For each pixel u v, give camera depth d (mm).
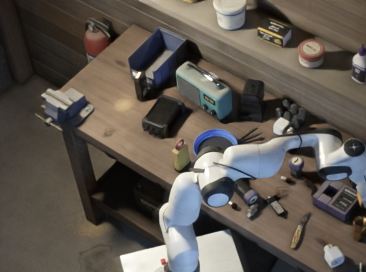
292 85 3856
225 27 3588
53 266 4557
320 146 3124
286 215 3579
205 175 3067
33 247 4638
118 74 4131
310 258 3447
